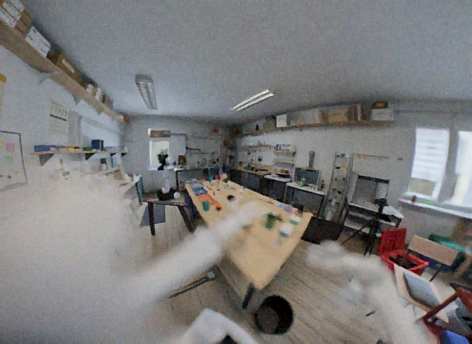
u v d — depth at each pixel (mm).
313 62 672
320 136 1777
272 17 325
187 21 345
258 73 1079
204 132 3740
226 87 1470
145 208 1890
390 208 595
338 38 297
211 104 2133
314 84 1034
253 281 277
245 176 4047
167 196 2448
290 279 712
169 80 1097
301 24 320
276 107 2109
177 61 779
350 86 758
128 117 1821
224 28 456
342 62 501
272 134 2857
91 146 810
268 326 304
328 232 1028
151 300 90
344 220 1083
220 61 879
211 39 564
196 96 1715
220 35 527
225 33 508
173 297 482
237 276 690
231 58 835
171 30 387
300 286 604
